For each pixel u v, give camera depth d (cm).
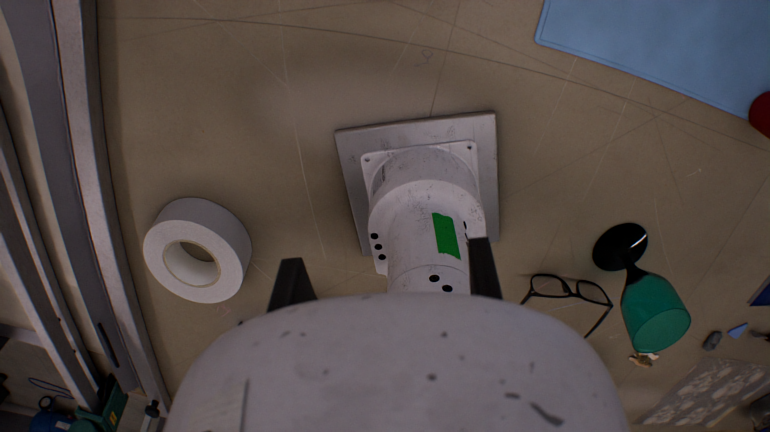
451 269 37.8
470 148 50.3
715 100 45.8
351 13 42.8
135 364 75.3
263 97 48.4
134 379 81.0
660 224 57.7
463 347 5.2
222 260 56.2
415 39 44.4
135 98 47.8
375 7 42.4
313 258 62.3
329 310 6.0
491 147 50.5
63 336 62.3
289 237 60.2
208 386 5.5
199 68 46.0
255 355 5.5
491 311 5.9
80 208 55.0
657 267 62.6
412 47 44.9
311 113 49.6
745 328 72.0
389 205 46.4
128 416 282.5
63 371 63.9
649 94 46.5
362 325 5.6
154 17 42.0
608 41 43.0
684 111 47.3
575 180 54.0
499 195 55.6
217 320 70.9
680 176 52.9
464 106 48.8
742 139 48.8
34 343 81.5
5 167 49.7
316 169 53.9
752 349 77.3
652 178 53.3
